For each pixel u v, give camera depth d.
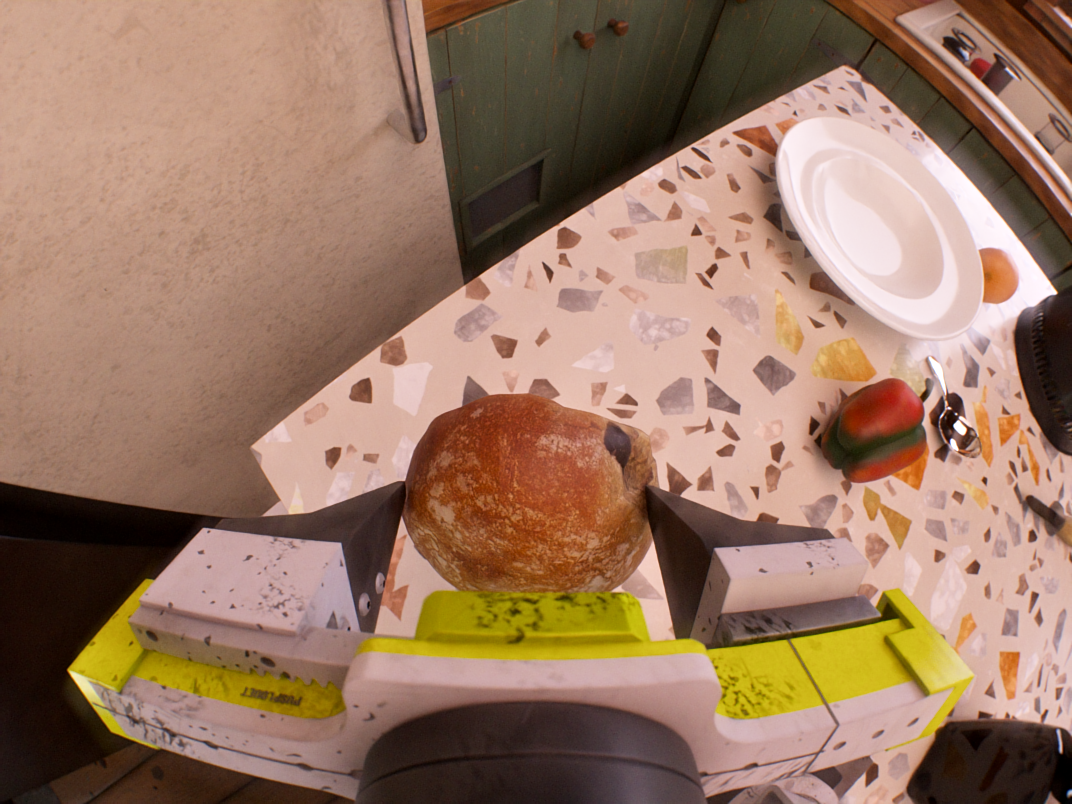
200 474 0.583
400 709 0.058
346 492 0.338
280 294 0.454
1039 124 0.688
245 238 0.364
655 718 0.060
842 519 0.351
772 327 0.396
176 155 0.255
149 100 0.210
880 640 0.083
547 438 0.140
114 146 0.213
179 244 0.314
